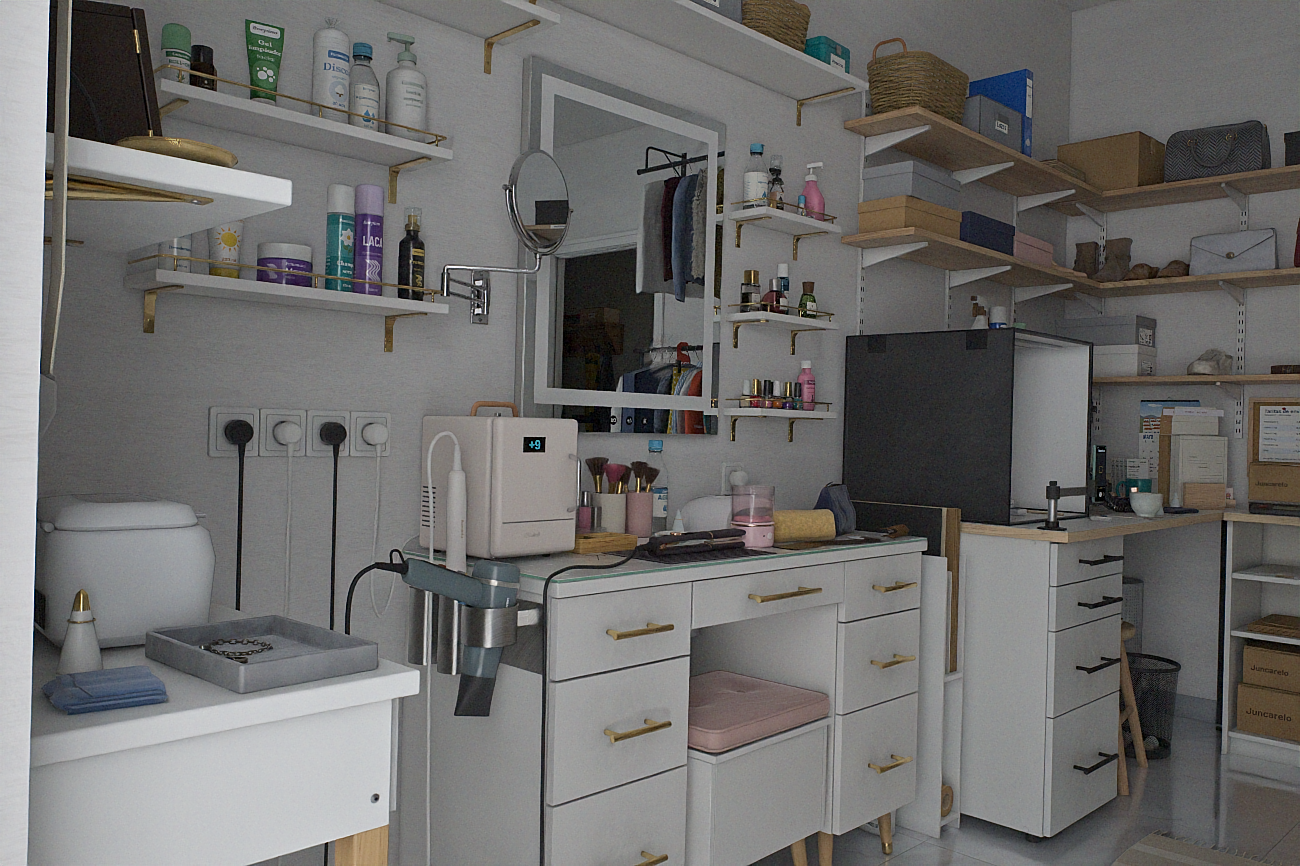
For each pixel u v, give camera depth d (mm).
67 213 851
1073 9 4085
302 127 1691
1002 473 2629
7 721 565
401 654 1981
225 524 1734
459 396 2065
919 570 2456
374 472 1932
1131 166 3673
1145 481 3463
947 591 2620
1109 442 3979
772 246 2772
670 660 1847
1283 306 3575
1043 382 3062
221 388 1725
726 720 1971
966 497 2697
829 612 2261
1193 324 3776
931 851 2494
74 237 967
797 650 2319
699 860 1933
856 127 2961
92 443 1586
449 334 2045
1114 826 2685
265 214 1774
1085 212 3882
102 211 838
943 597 2576
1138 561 3896
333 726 810
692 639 2542
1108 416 3983
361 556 1916
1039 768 2529
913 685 2446
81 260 1570
